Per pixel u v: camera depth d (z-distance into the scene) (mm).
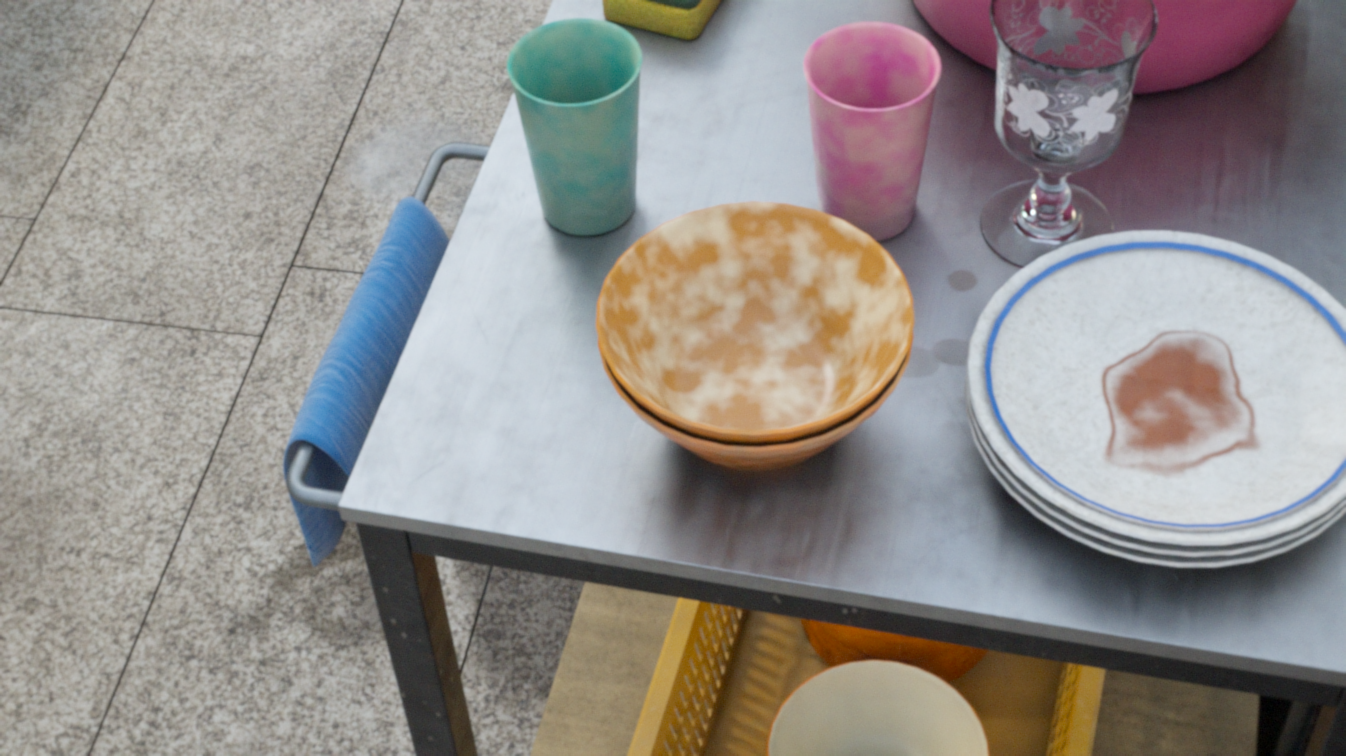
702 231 1066
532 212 1179
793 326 1077
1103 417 1031
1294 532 970
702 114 1228
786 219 1065
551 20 1291
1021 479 998
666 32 1273
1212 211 1158
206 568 1920
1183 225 1152
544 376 1097
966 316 1113
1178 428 1023
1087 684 1415
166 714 1817
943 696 1480
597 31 1127
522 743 1784
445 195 2235
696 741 1502
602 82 1150
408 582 1092
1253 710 1533
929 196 1175
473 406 1086
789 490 1041
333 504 1082
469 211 1182
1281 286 1067
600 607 1618
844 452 1055
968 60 1250
